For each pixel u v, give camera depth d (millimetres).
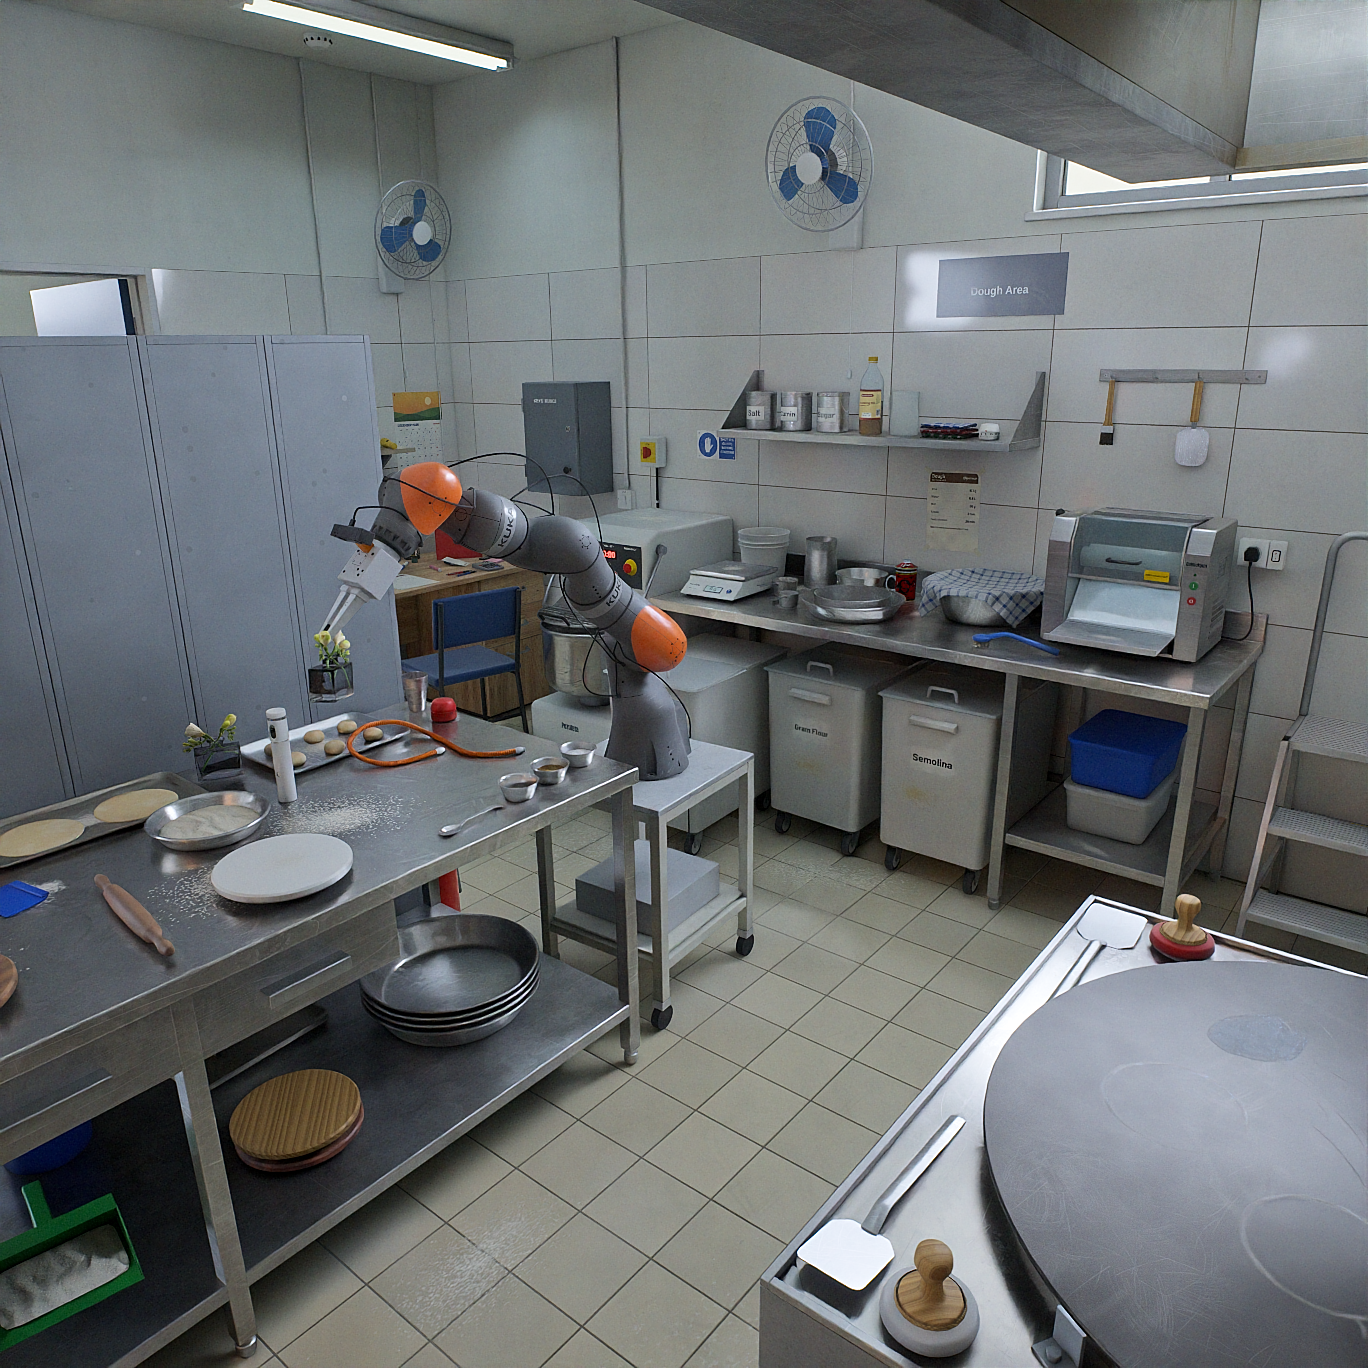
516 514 2310
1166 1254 1127
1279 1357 1005
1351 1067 1415
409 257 5083
